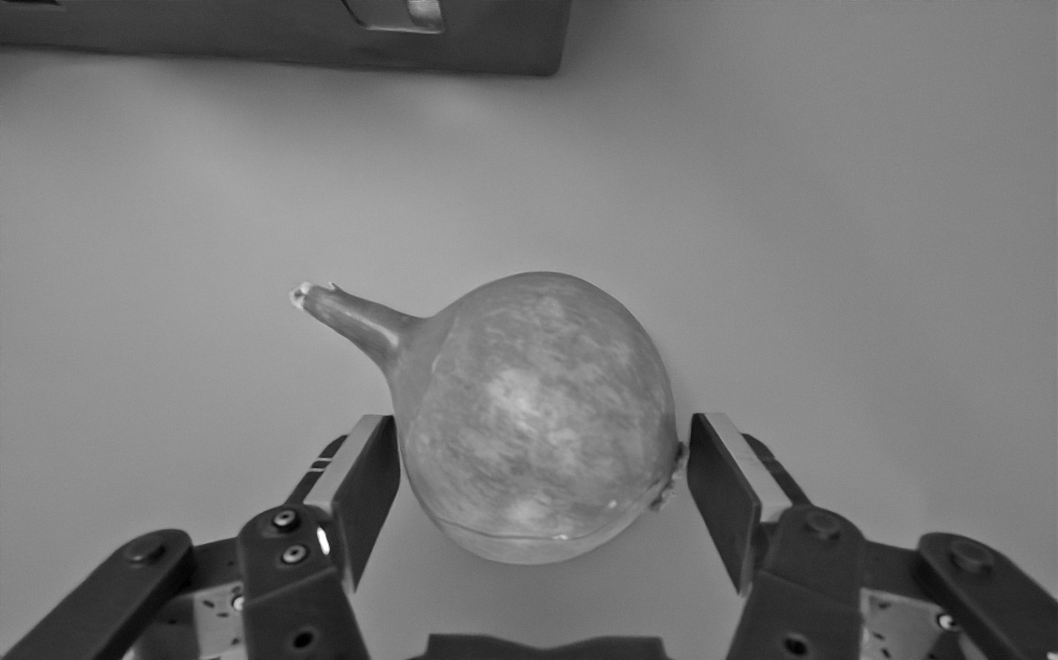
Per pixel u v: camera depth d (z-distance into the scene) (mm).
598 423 96
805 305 165
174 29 154
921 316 163
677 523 164
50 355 171
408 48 154
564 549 107
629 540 164
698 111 167
